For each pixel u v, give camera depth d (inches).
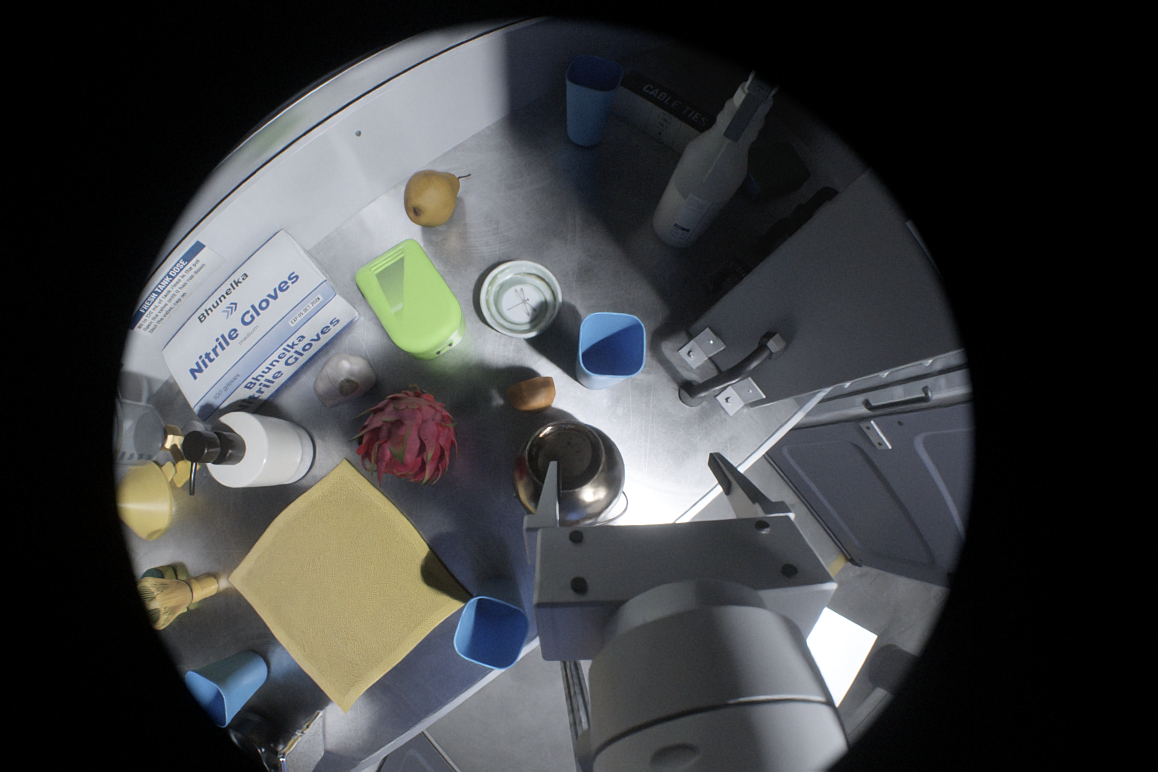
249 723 14.99
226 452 12.70
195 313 14.88
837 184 19.13
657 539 6.00
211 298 14.94
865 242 8.20
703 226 16.47
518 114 18.62
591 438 14.24
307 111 12.09
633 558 5.71
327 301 15.10
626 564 5.62
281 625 16.51
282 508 17.05
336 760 16.38
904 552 41.57
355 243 17.90
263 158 12.57
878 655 54.71
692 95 19.11
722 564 5.43
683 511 17.69
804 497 54.49
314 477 17.19
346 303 16.09
